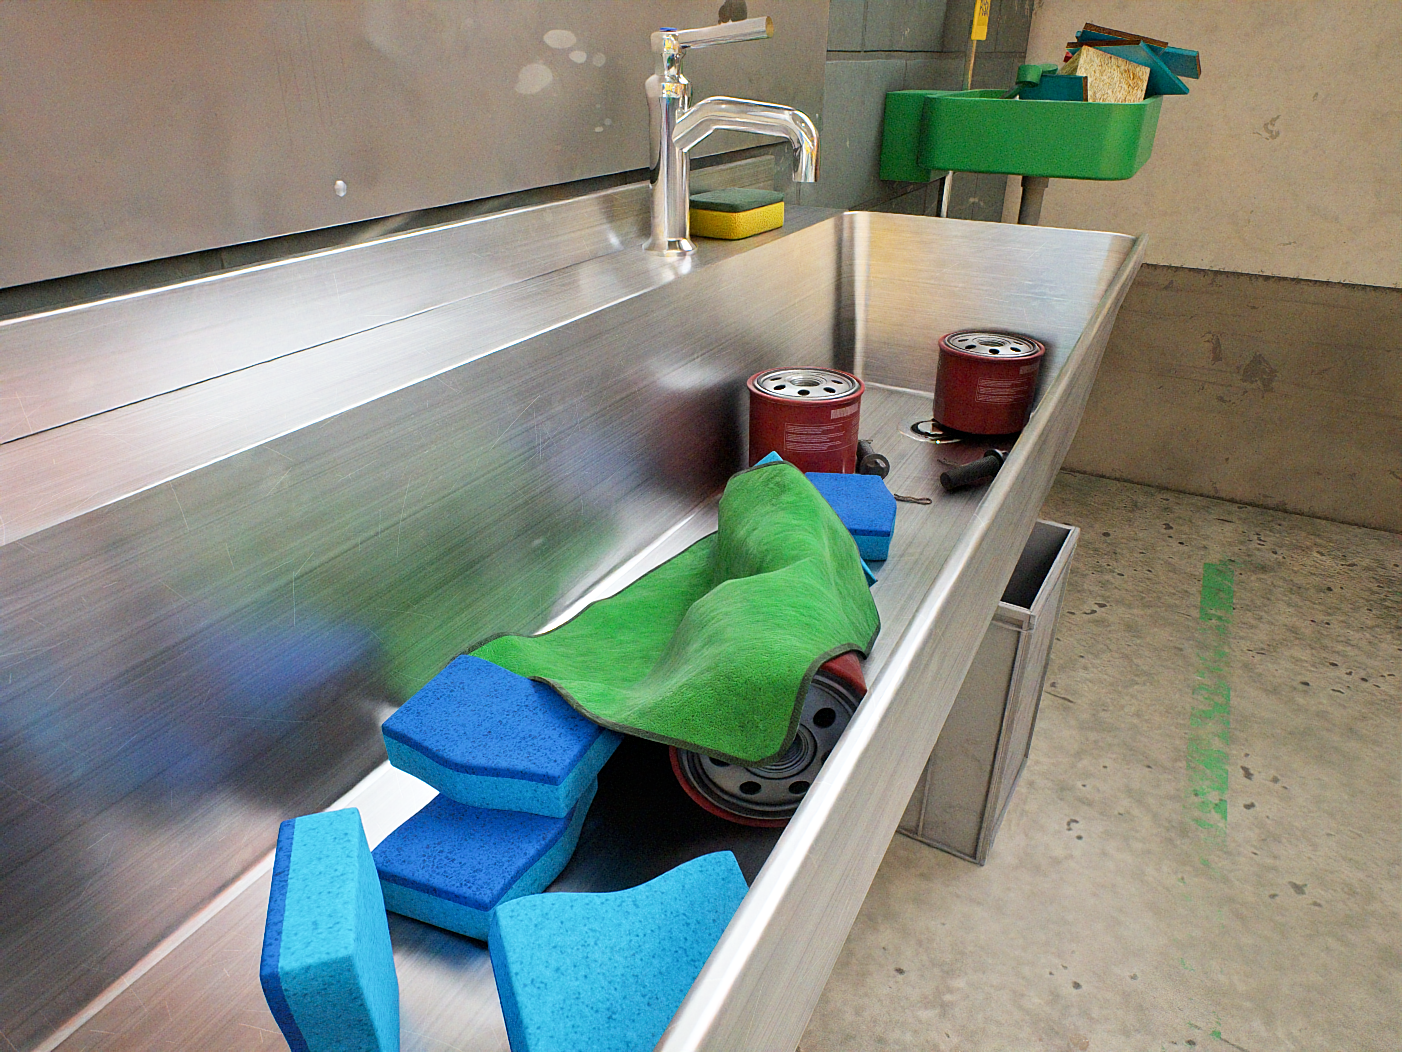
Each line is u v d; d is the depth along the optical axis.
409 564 0.488
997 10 1.798
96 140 0.411
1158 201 2.117
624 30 0.738
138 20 0.415
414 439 0.479
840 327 1.012
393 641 0.484
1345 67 1.868
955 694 0.528
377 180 0.554
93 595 0.346
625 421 0.655
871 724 0.232
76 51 0.396
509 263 0.658
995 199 2.176
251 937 0.393
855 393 0.764
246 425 0.417
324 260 0.517
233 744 0.408
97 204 0.417
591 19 0.698
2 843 0.330
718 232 0.831
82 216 0.413
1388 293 1.987
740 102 0.694
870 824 0.329
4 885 0.332
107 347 0.423
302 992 0.273
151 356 0.442
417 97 0.567
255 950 0.387
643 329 0.660
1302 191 1.985
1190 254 2.131
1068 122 1.144
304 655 0.435
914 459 0.859
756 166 0.973
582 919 0.338
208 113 0.453
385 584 0.474
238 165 0.473
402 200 0.574
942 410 0.916
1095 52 1.232
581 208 0.718
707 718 0.400
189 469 0.374
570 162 0.714
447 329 0.560
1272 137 1.971
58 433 0.406
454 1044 0.352
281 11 0.475
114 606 0.354
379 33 0.532
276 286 0.494
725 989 0.167
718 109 0.699
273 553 0.413
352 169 0.536
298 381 0.471
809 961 0.295
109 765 0.360
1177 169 2.075
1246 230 2.061
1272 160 1.987
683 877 0.362
